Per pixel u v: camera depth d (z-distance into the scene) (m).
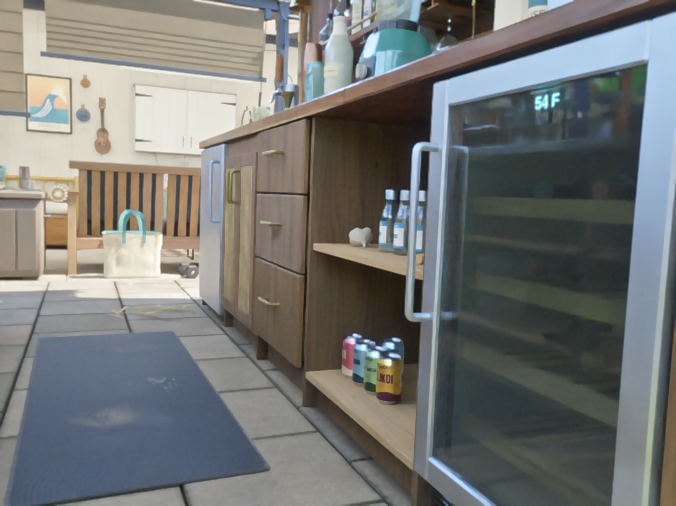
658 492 0.734
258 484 1.373
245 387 2.044
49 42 4.086
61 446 1.523
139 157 7.145
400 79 1.246
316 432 1.694
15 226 4.036
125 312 3.165
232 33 4.519
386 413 1.534
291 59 7.710
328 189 1.834
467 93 1.057
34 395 1.881
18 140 6.665
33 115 6.684
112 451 1.504
